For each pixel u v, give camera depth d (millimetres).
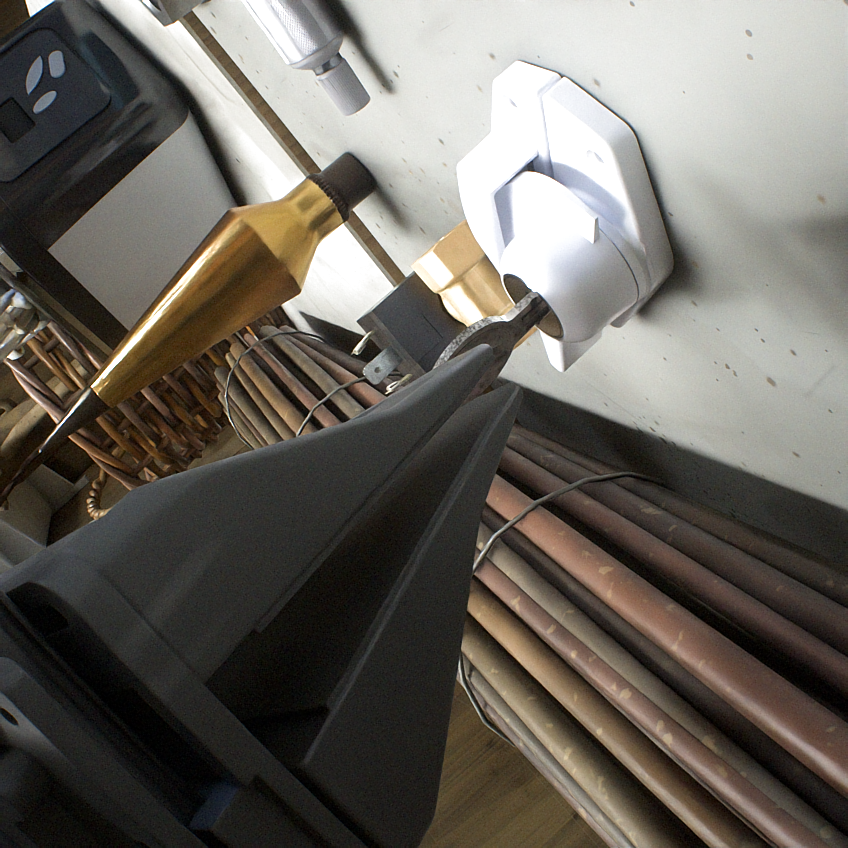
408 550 126
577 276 181
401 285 266
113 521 95
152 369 304
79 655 93
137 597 92
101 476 936
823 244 143
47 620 96
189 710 92
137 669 90
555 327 191
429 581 124
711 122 144
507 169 186
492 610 255
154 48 416
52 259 425
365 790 104
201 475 104
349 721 106
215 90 382
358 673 110
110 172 416
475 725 614
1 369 2174
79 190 410
